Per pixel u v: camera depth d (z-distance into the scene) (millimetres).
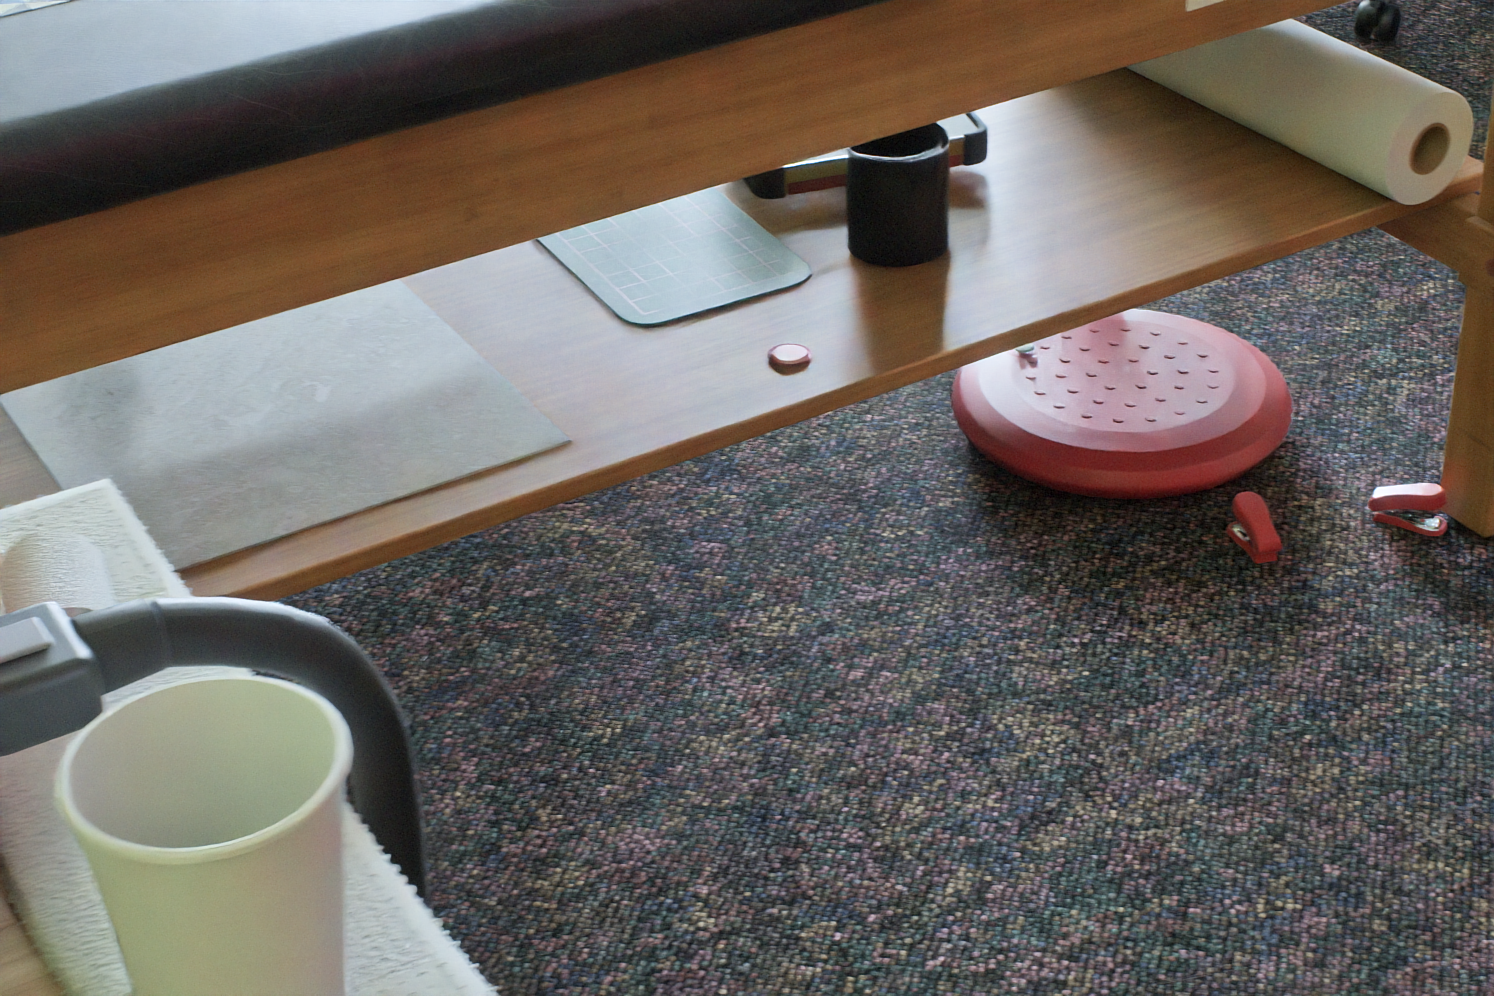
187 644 818
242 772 743
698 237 2244
